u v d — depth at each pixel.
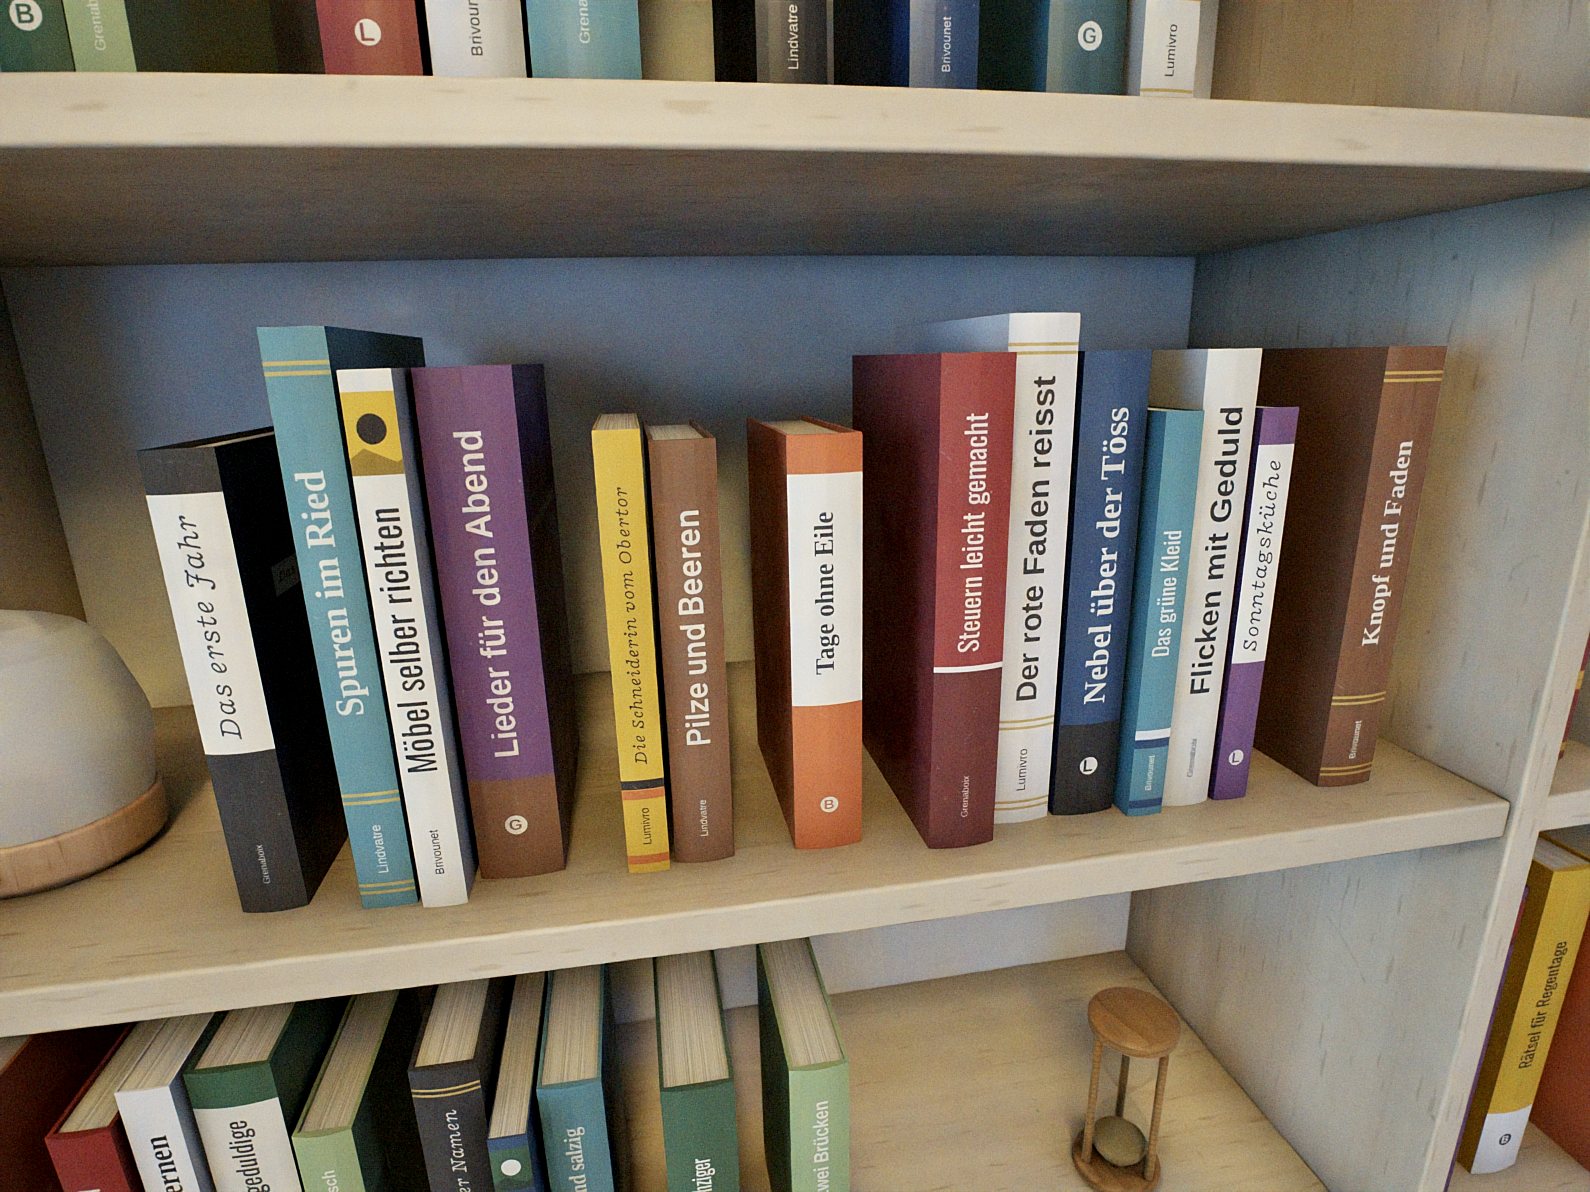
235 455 0.322
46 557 0.521
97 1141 0.362
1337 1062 0.539
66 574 0.539
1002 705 0.394
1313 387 0.420
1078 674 0.396
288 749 0.352
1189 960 0.689
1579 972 0.556
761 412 0.598
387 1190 0.434
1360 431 0.394
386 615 0.321
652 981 0.708
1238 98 0.564
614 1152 0.464
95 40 0.266
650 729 0.361
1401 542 0.402
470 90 0.259
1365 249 0.476
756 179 0.324
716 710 0.368
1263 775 0.450
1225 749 0.418
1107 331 0.625
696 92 0.270
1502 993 0.529
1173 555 0.378
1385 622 0.413
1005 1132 0.602
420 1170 0.492
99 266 0.505
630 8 0.282
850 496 0.352
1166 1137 0.594
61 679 0.364
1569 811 0.424
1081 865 0.379
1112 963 0.768
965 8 0.304
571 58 0.281
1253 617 0.400
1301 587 0.438
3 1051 0.391
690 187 0.336
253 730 0.334
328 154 0.265
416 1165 0.485
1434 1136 0.472
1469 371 0.422
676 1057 0.434
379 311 0.538
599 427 0.352
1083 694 0.399
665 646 0.357
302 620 0.376
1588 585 0.383
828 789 0.386
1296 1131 0.579
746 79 0.333
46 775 0.357
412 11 0.282
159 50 0.286
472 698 0.352
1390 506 0.395
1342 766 0.433
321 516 0.311
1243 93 0.559
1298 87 0.514
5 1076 0.376
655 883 0.371
